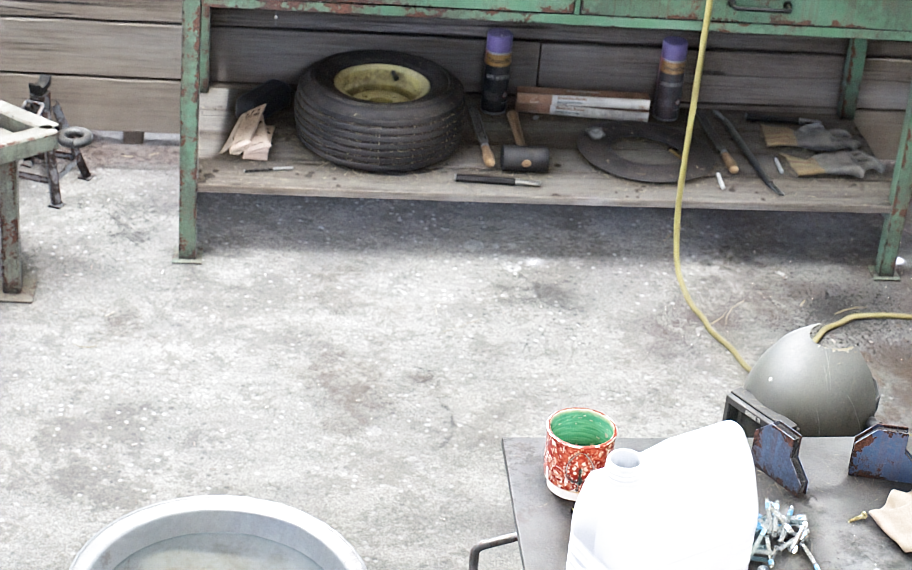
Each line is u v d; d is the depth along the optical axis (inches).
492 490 134.97
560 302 162.08
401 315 156.49
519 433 142.40
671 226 178.22
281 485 131.86
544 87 183.85
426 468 136.42
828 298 168.73
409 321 155.76
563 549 80.96
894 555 83.41
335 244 166.38
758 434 88.31
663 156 174.46
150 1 172.75
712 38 184.93
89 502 126.42
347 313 155.58
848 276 173.15
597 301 163.07
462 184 163.79
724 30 160.00
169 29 174.25
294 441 137.23
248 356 147.21
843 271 173.95
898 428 88.48
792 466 86.73
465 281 163.33
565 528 82.43
